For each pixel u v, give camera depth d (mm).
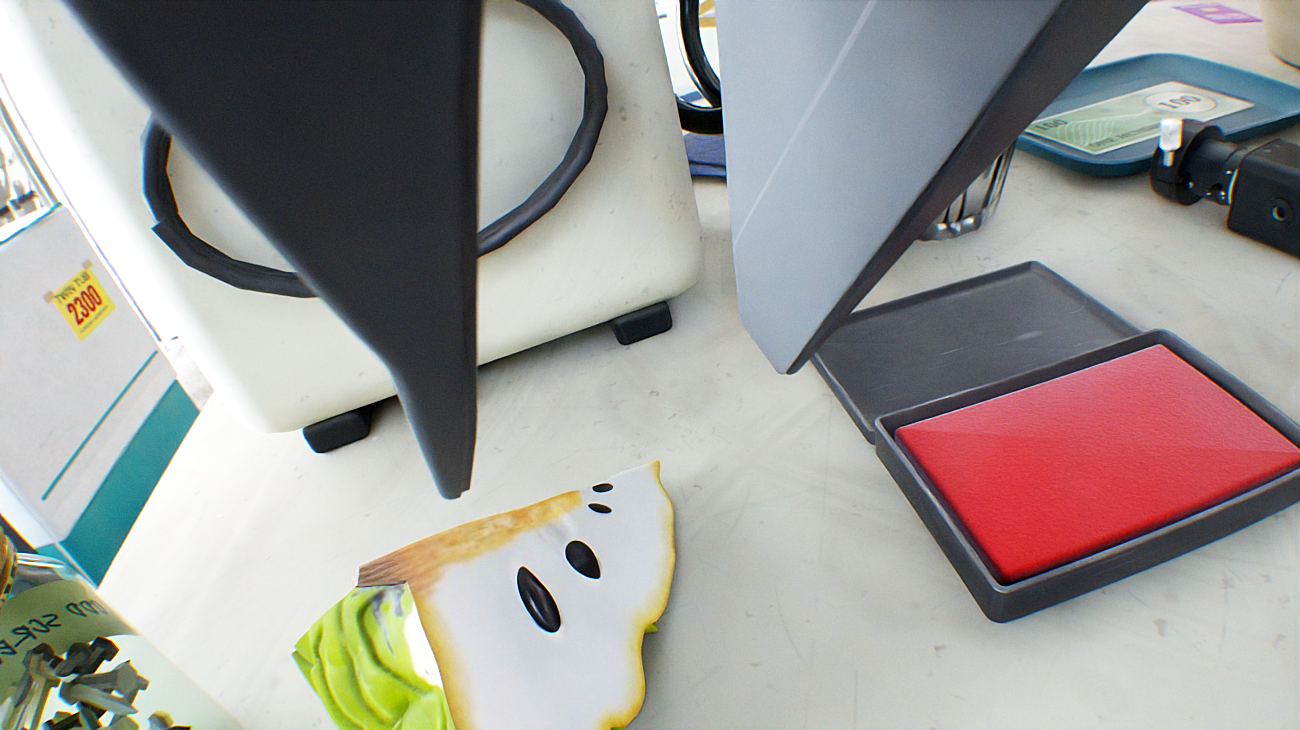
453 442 63
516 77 236
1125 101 405
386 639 137
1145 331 235
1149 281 258
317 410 285
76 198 2780
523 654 143
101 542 1585
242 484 298
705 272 356
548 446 267
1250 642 139
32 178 2750
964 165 70
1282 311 223
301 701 194
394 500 263
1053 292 264
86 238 1803
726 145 95
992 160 73
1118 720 136
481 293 274
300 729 186
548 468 256
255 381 268
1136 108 392
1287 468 159
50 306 1608
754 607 186
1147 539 154
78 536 1516
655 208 274
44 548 1482
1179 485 165
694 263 296
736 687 168
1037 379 214
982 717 146
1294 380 196
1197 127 276
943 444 199
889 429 215
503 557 157
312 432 294
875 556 190
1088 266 277
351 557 242
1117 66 439
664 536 206
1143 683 141
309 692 196
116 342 1835
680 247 288
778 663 171
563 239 271
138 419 1847
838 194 81
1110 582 160
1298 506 161
